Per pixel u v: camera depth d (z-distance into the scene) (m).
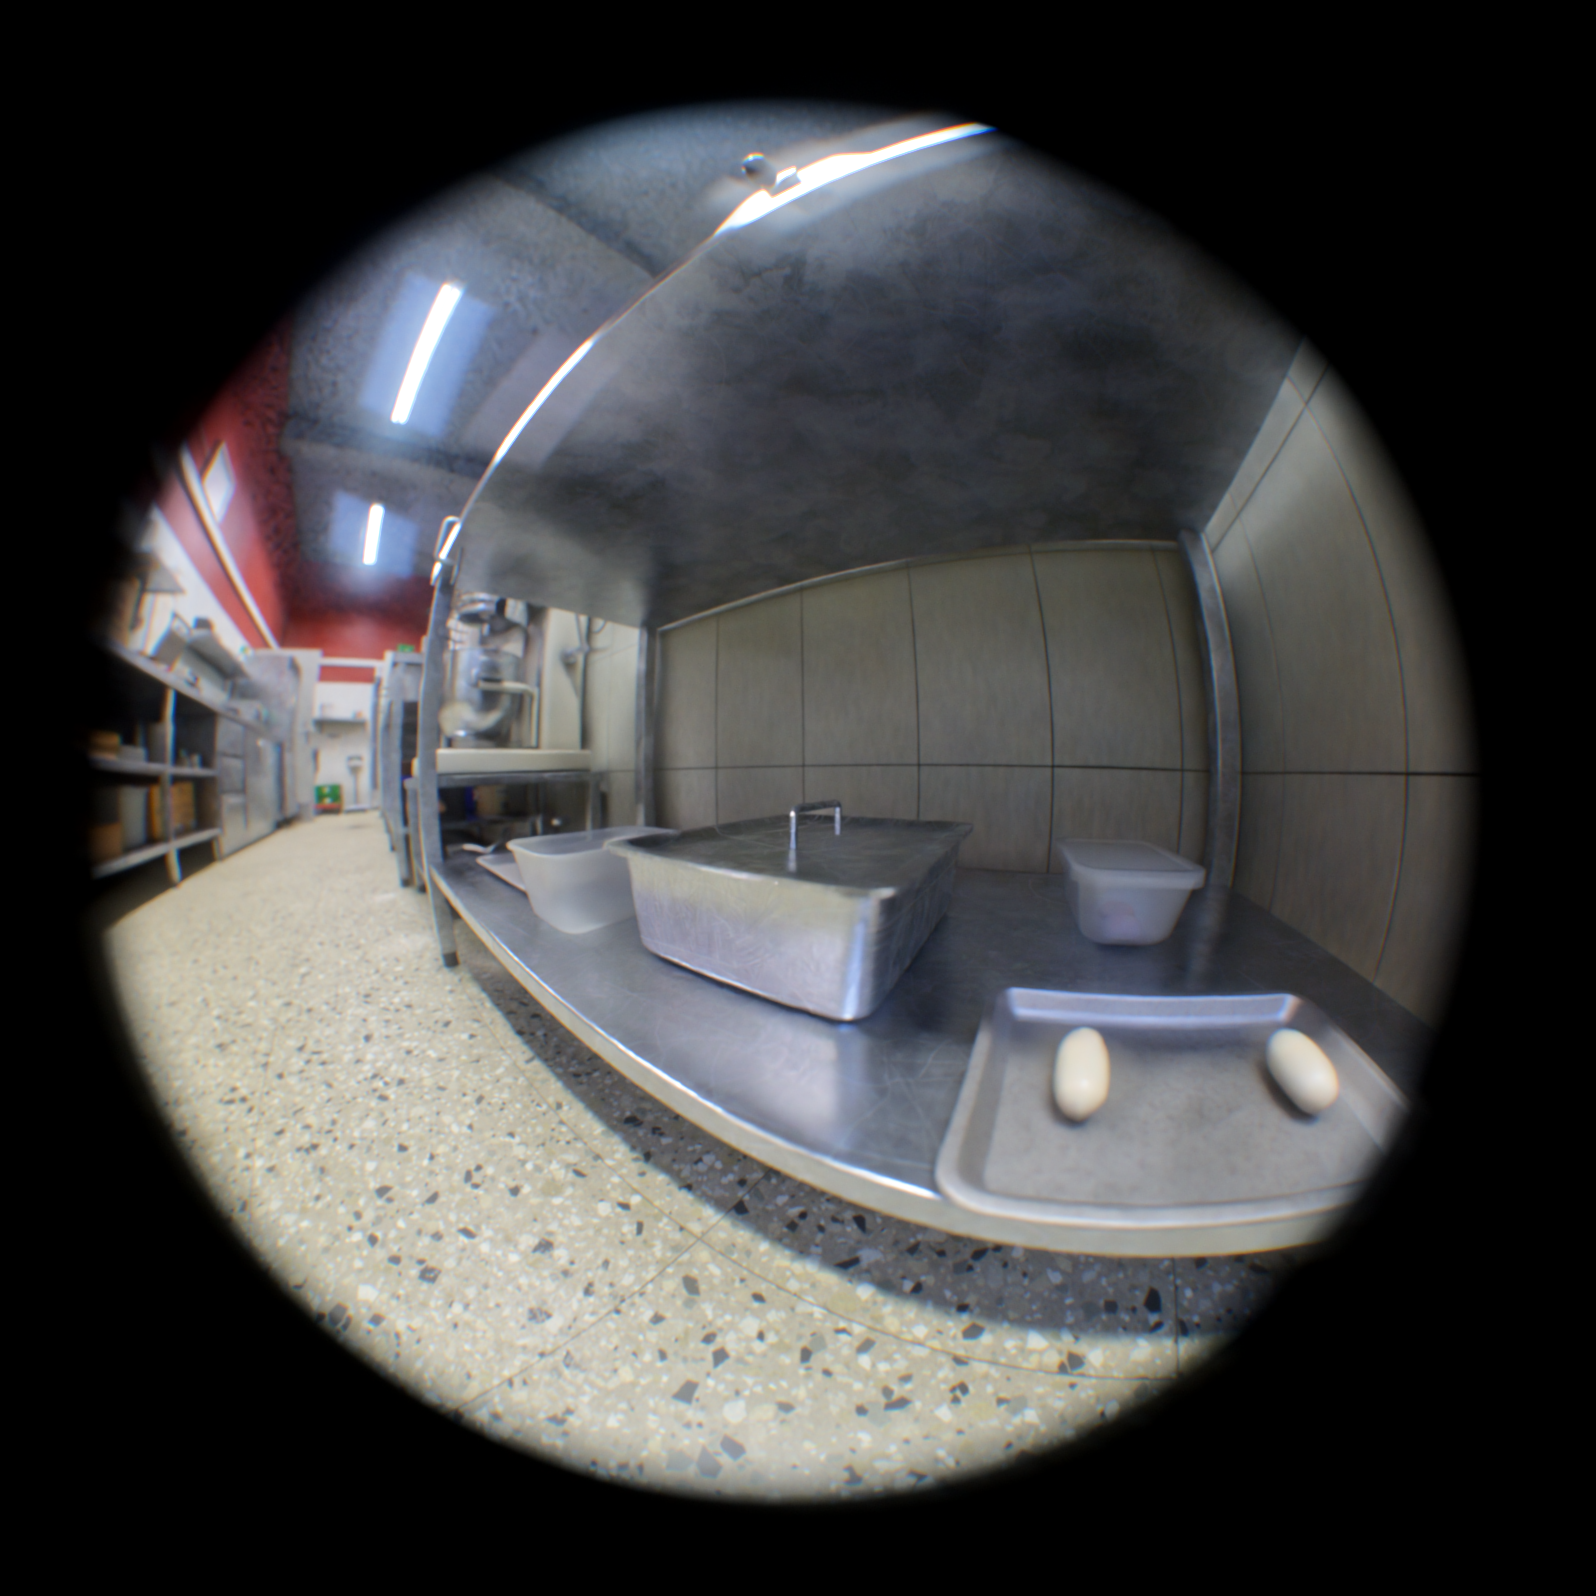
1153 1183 0.066
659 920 0.312
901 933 0.254
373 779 4.213
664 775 1.113
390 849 1.583
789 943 0.242
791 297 0.168
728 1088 0.175
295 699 2.099
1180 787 0.464
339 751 3.629
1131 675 0.500
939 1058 0.190
